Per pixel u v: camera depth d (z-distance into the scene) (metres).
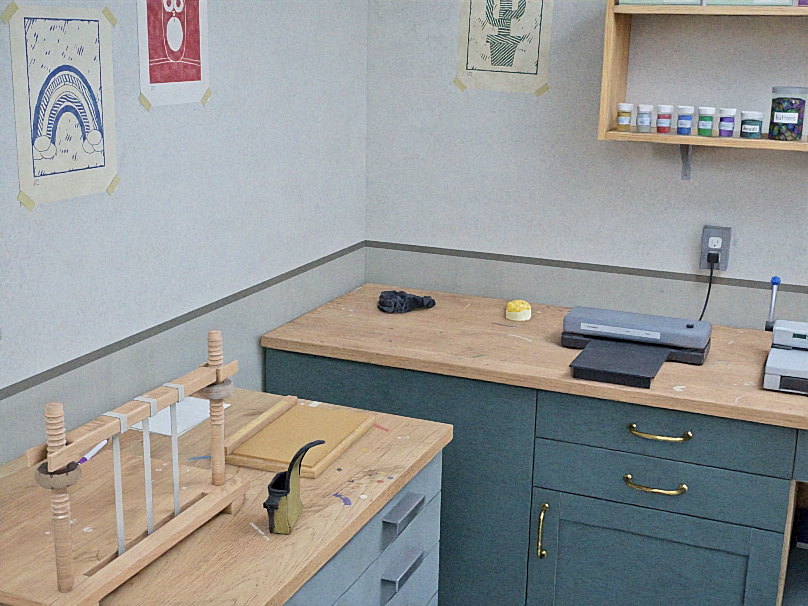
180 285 2.433
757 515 2.380
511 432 2.574
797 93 2.566
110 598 1.496
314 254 3.039
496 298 3.221
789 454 2.321
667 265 2.993
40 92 1.942
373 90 3.227
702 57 2.832
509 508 2.623
